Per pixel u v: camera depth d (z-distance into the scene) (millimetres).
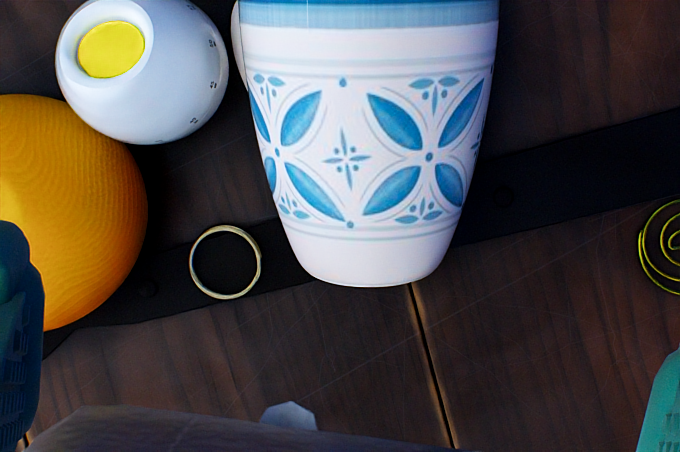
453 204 337
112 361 413
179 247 402
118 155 367
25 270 130
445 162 324
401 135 312
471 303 396
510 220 388
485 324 397
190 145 400
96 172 355
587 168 383
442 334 399
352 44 300
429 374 402
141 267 405
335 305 402
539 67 383
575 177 384
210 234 403
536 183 386
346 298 401
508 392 399
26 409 134
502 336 397
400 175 318
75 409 417
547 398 398
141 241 379
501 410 400
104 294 371
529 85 384
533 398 399
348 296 401
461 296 396
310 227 334
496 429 401
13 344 119
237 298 402
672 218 384
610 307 391
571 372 396
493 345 398
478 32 315
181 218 404
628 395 395
